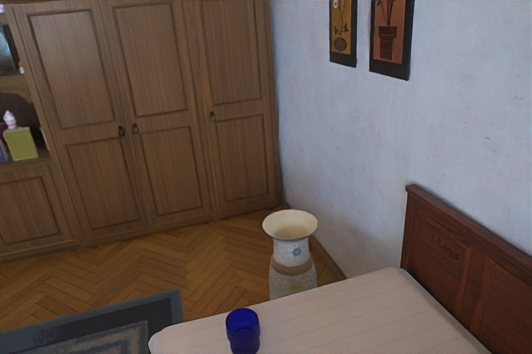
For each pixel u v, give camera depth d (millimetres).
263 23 2077
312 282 1464
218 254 2170
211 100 2157
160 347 977
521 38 744
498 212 879
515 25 750
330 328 980
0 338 1686
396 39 1088
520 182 807
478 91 871
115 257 2217
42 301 1906
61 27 1804
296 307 1057
